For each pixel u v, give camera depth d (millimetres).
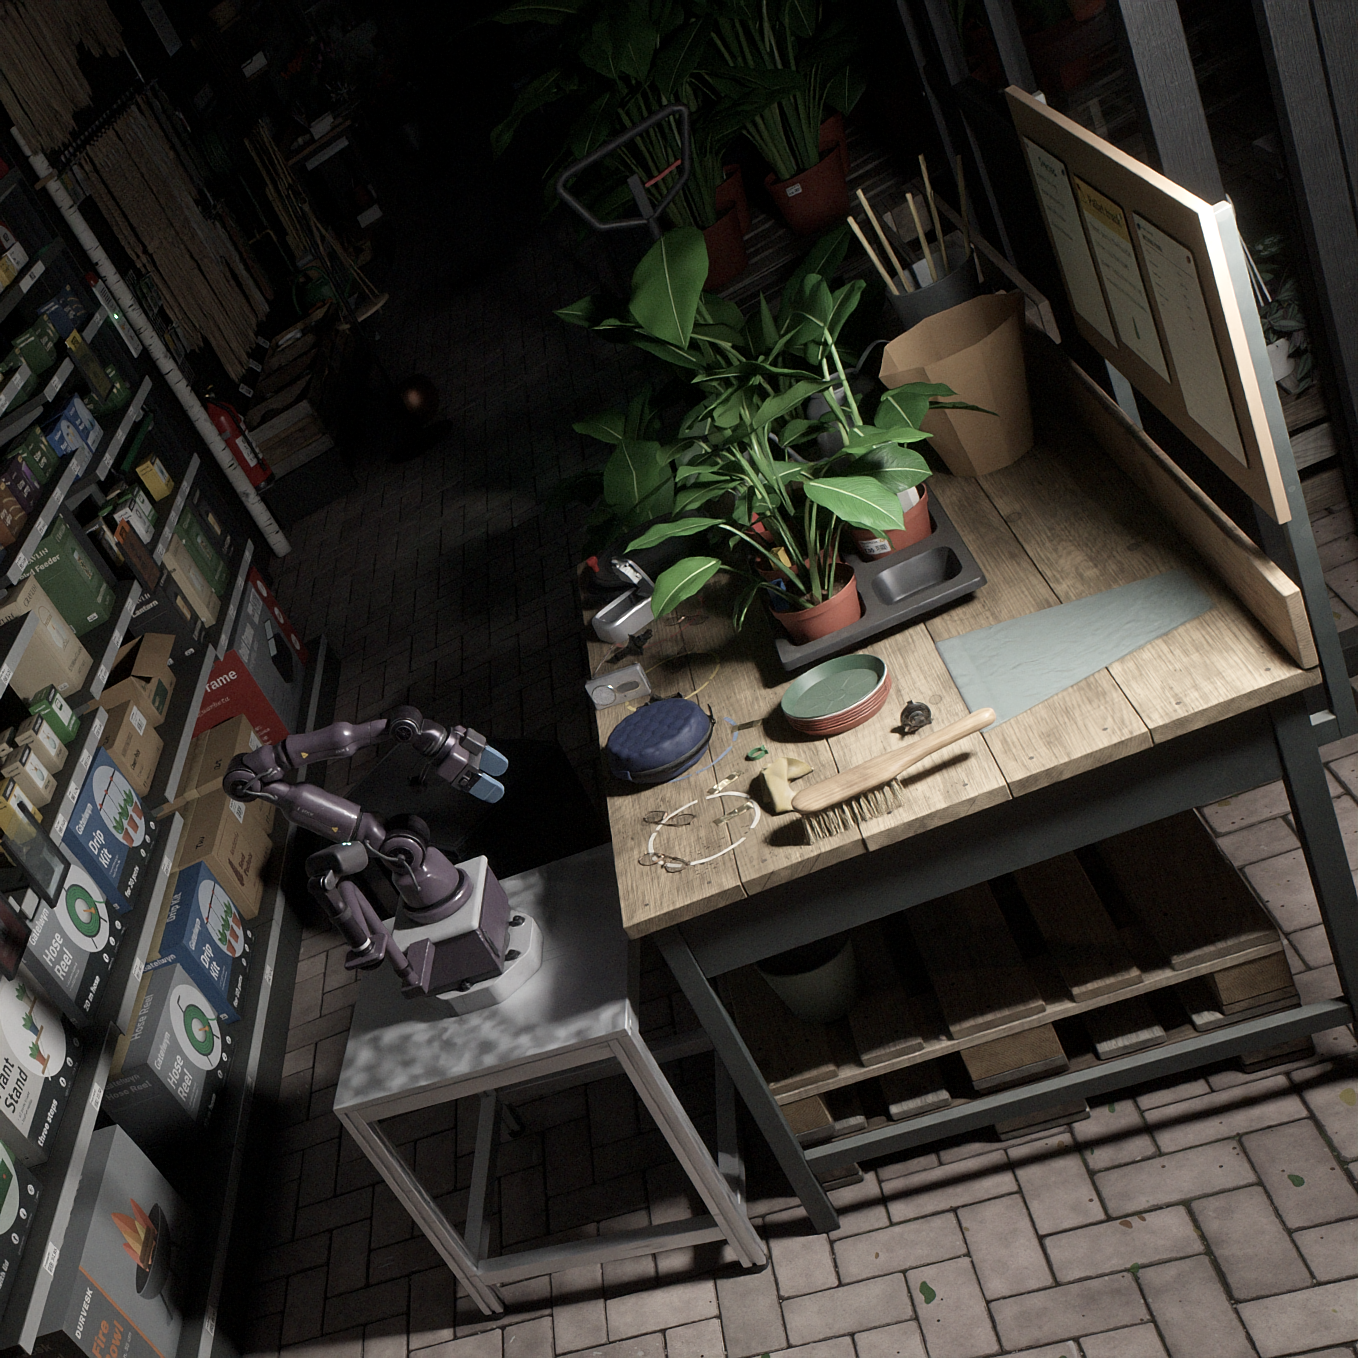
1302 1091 2439
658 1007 3468
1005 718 2247
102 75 8058
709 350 3904
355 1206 3567
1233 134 4959
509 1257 2969
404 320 9483
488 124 12672
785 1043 2752
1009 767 2170
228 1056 4037
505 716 4910
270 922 4483
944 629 2499
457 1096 2683
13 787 3685
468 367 7956
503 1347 3004
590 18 5783
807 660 2583
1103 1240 2448
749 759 2546
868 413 3002
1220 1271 2309
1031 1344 2392
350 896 2392
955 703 2343
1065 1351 2352
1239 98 5122
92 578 4531
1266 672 2019
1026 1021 2514
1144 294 2049
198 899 4221
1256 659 2047
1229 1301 2269
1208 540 2178
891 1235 2680
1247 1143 2429
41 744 3894
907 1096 2695
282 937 4493
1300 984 2580
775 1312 2702
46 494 4417
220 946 4227
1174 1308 2305
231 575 5548
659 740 2598
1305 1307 2198
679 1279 2878
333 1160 3742
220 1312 3406
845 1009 2710
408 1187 2867
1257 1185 2373
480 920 2671
